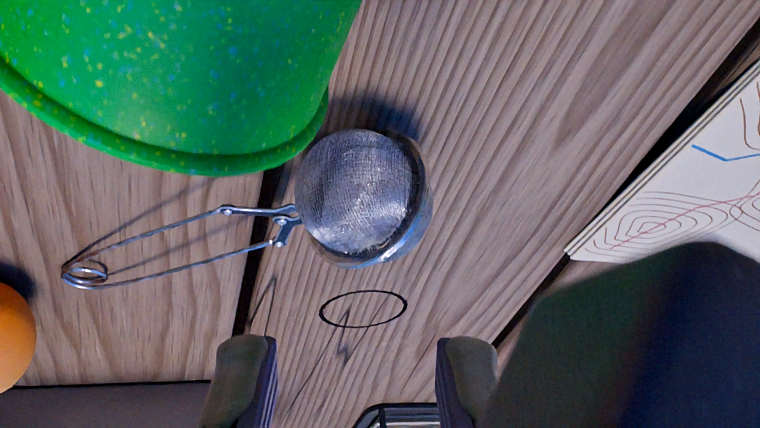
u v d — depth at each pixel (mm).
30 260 356
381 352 481
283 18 154
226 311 416
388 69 276
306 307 422
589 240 381
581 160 334
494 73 283
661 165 337
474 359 192
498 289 426
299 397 531
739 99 301
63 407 467
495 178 339
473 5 256
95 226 339
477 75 283
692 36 278
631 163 339
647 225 373
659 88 299
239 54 155
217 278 386
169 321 420
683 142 324
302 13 156
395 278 404
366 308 430
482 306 442
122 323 416
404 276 404
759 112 309
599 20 267
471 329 466
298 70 167
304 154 312
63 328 414
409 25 260
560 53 278
